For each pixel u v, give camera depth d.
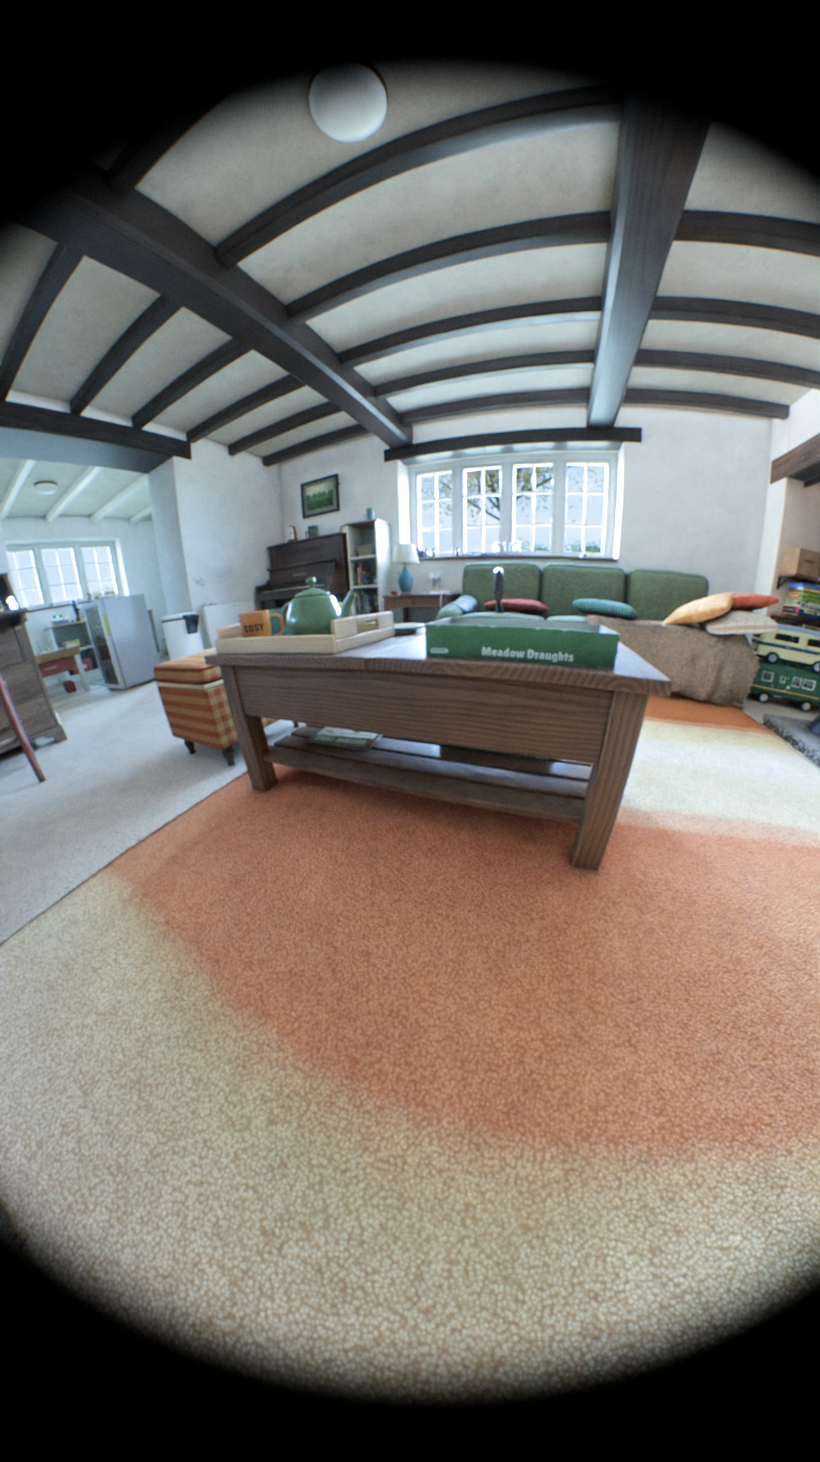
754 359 0.997
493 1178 0.214
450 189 0.480
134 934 0.466
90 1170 0.144
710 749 1.162
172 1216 0.137
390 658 0.588
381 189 0.470
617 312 0.862
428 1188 0.207
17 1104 0.164
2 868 0.529
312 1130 0.255
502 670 0.527
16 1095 0.173
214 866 0.659
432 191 0.487
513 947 0.506
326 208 0.492
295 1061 0.329
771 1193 0.129
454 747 0.987
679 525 2.086
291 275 0.798
